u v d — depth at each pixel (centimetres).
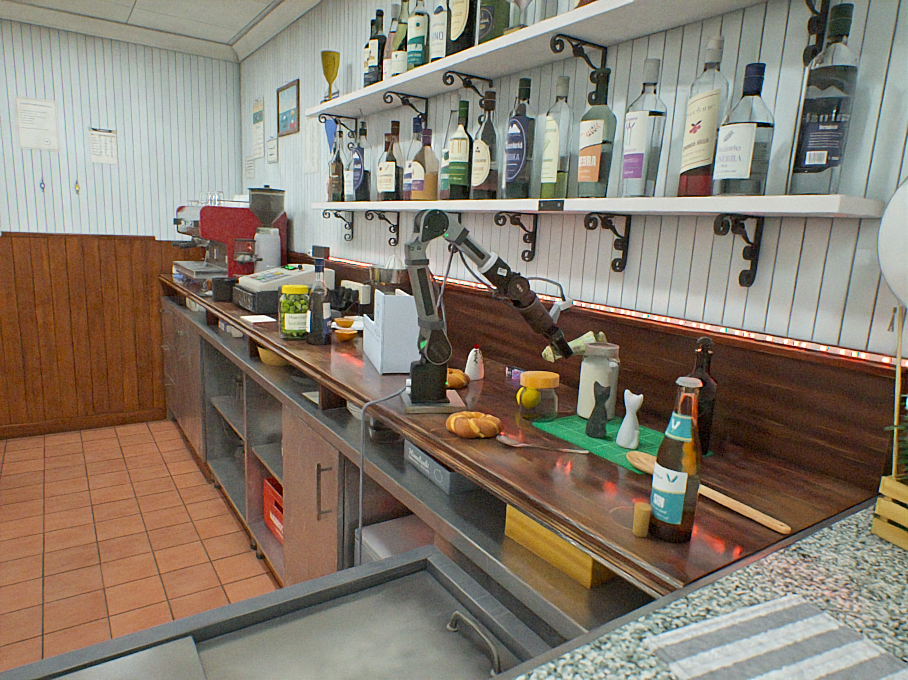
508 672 56.4
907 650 62.3
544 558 105.4
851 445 106.1
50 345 383.5
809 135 100.8
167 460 359.3
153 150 394.7
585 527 86.5
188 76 397.8
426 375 137.1
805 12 109.5
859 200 95.8
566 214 163.3
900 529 83.5
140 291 406.3
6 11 339.1
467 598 103.6
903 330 100.2
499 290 141.2
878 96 100.8
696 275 131.6
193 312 352.1
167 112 395.0
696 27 127.6
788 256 114.9
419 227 132.3
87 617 217.9
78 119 369.2
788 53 112.4
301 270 271.4
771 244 117.5
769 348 115.9
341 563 169.8
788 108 113.1
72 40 360.2
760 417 119.6
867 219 103.4
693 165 119.4
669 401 137.3
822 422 109.9
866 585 73.9
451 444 116.2
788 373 114.4
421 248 130.9
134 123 385.9
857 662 59.6
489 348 193.1
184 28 372.0
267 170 378.6
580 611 91.8
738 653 60.0
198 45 394.2
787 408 115.0
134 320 407.7
